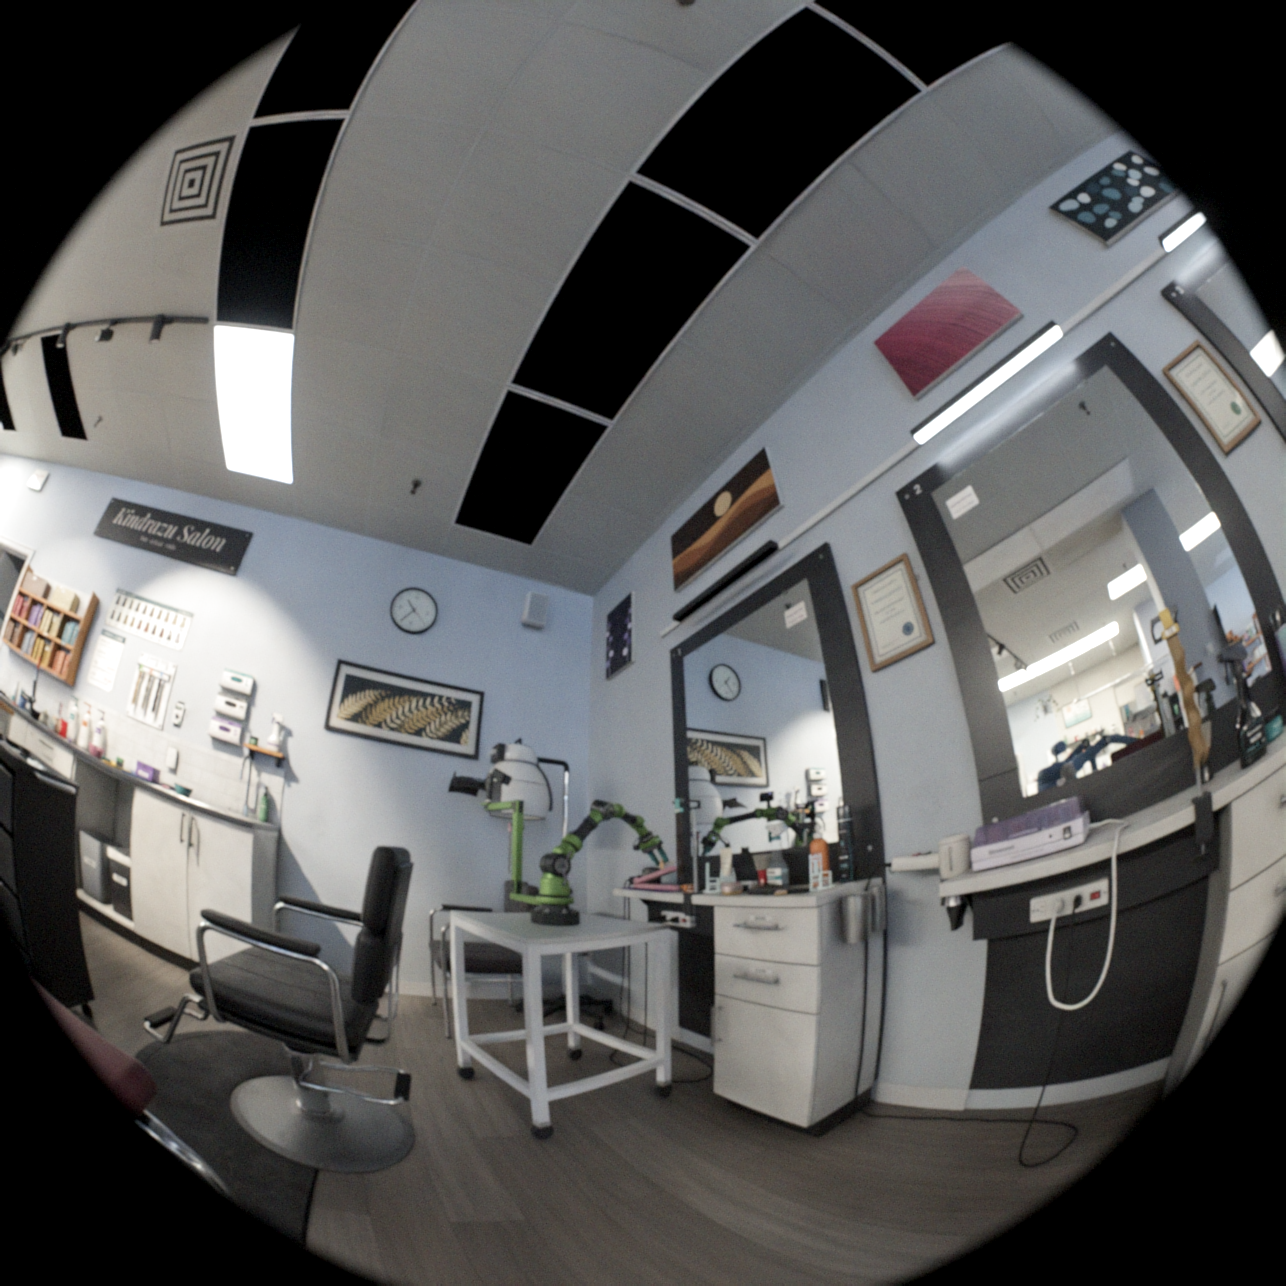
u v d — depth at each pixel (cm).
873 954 101.3
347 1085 73.2
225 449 195.0
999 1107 41.4
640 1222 34.6
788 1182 45.2
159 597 187.0
